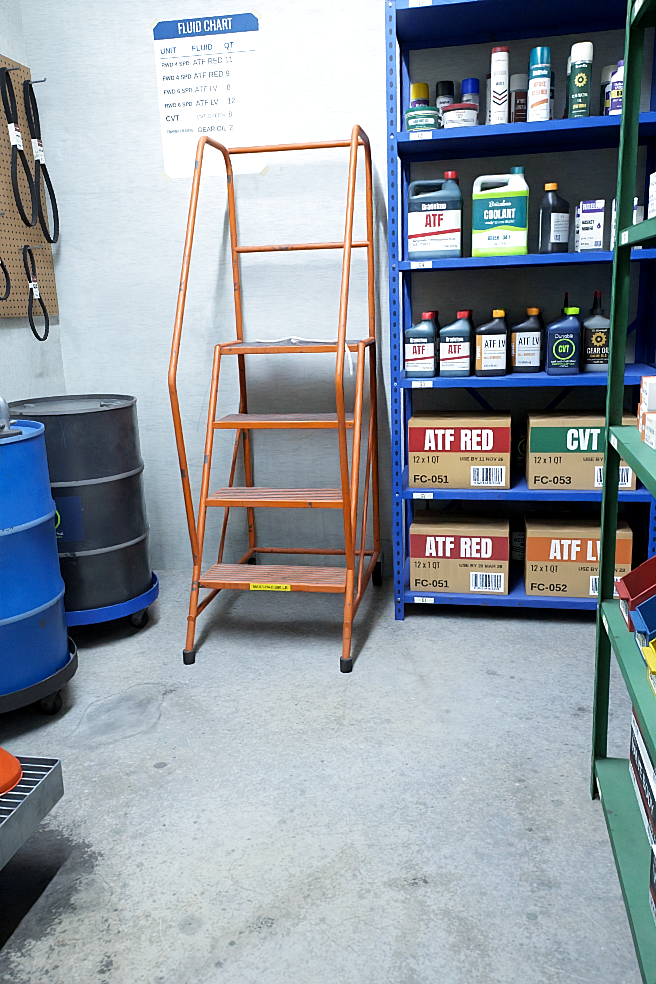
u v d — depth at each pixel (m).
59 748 2.243
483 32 2.895
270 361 3.362
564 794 1.962
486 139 2.808
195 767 2.126
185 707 2.437
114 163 3.290
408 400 3.280
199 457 3.521
